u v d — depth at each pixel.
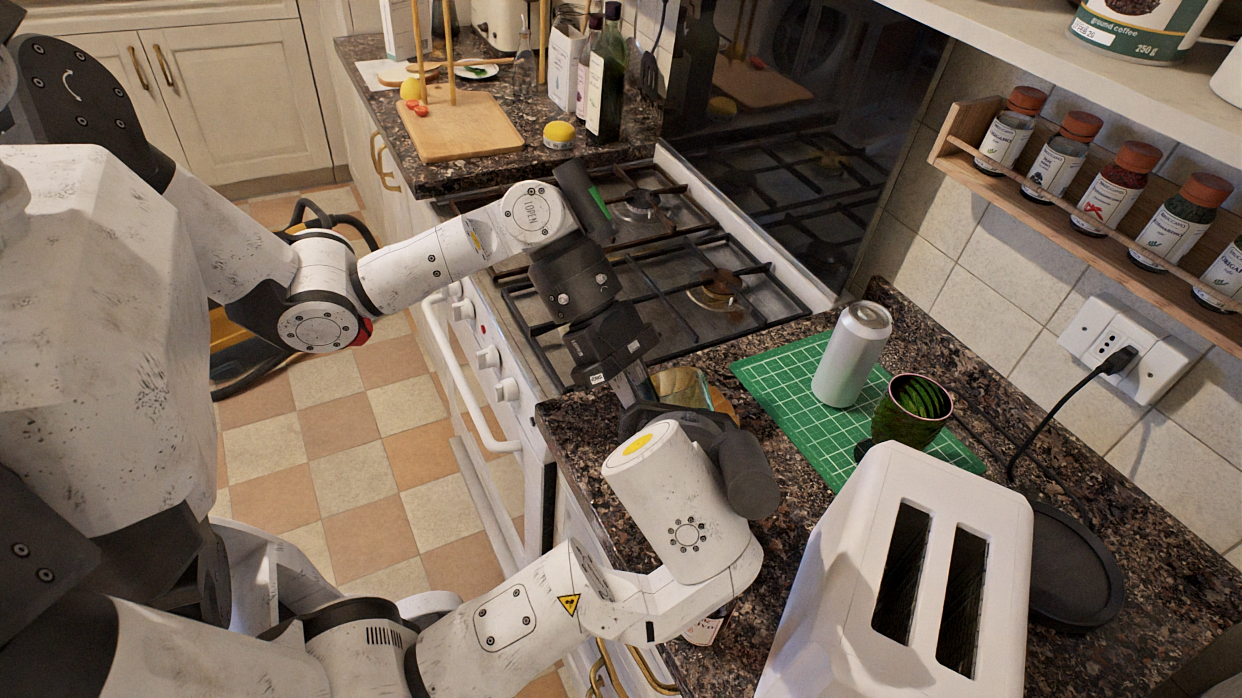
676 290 1.146
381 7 1.624
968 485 0.637
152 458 0.395
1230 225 0.679
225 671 0.362
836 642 0.517
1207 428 0.748
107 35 2.143
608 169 1.477
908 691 0.495
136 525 0.436
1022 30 0.551
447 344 1.269
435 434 1.964
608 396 0.934
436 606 1.407
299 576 0.792
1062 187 0.777
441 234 0.726
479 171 1.344
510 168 1.368
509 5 1.667
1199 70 0.514
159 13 2.171
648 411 0.643
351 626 0.457
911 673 0.505
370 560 1.667
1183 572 0.794
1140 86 0.477
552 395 0.993
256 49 2.365
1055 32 0.554
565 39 1.472
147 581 0.481
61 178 0.431
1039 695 0.686
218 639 0.372
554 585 0.450
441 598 1.427
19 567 0.282
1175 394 0.768
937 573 0.567
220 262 0.637
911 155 1.000
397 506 1.782
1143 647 0.732
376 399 2.041
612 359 0.737
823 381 0.929
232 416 1.952
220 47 2.312
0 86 0.370
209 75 2.347
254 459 1.852
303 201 2.060
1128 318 0.769
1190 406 0.757
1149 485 0.820
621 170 1.424
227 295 0.665
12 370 0.324
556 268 0.713
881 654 0.513
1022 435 0.936
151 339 0.389
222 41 2.297
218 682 0.354
